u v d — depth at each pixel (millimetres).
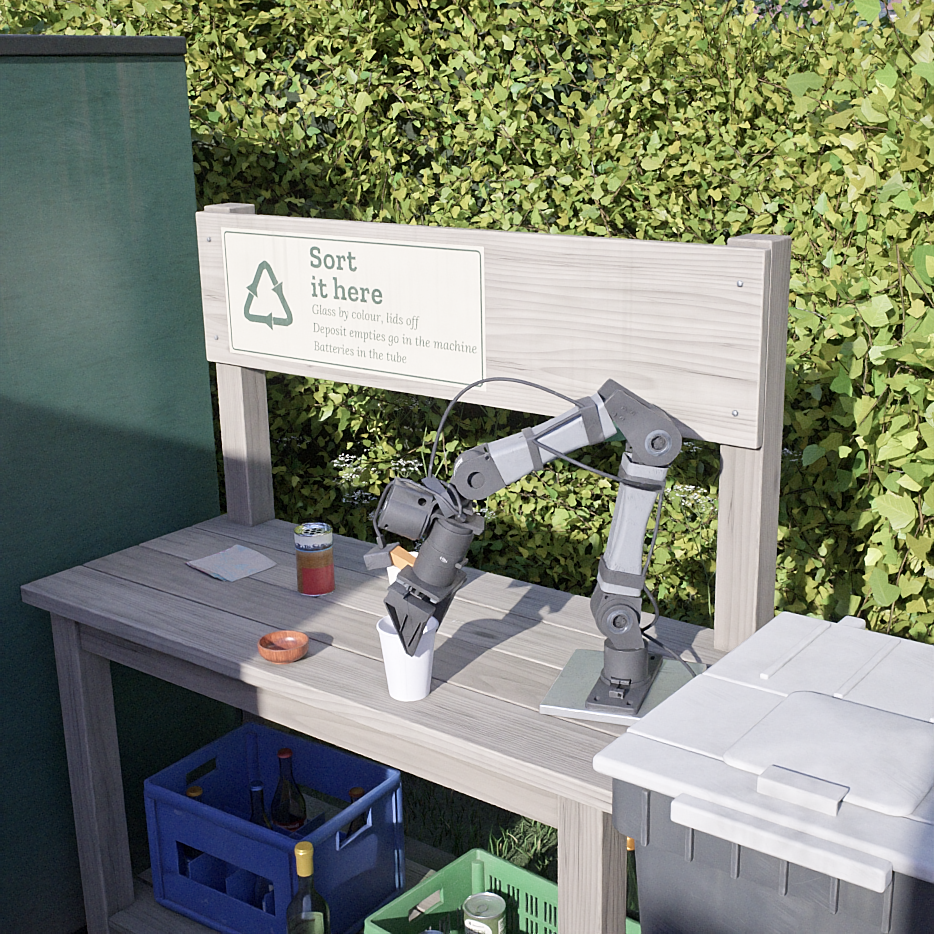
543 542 3406
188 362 2758
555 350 2121
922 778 1459
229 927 2493
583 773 1733
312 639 2170
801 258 2942
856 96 2975
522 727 1858
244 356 2568
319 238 2374
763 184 3008
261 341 2528
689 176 3186
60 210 2457
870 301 2490
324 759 2650
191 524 2835
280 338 2495
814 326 2684
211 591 2374
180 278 2707
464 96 3283
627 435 1803
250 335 2543
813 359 2710
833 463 2722
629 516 1848
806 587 2870
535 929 2411
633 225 3331
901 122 2555
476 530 1848
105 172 2522
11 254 2390
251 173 3394
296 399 3151
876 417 2483
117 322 2599
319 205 3448
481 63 3283
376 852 2521
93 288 2542
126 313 2613
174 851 2532
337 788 2650
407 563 1898
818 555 2850
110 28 3314
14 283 2404
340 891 2443
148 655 2292
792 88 2753
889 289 2530
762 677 1730
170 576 2450
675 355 1991
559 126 3166
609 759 1536
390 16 3448
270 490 2739
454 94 3418
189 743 2932
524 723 1870
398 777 2533
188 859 2567
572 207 3228
